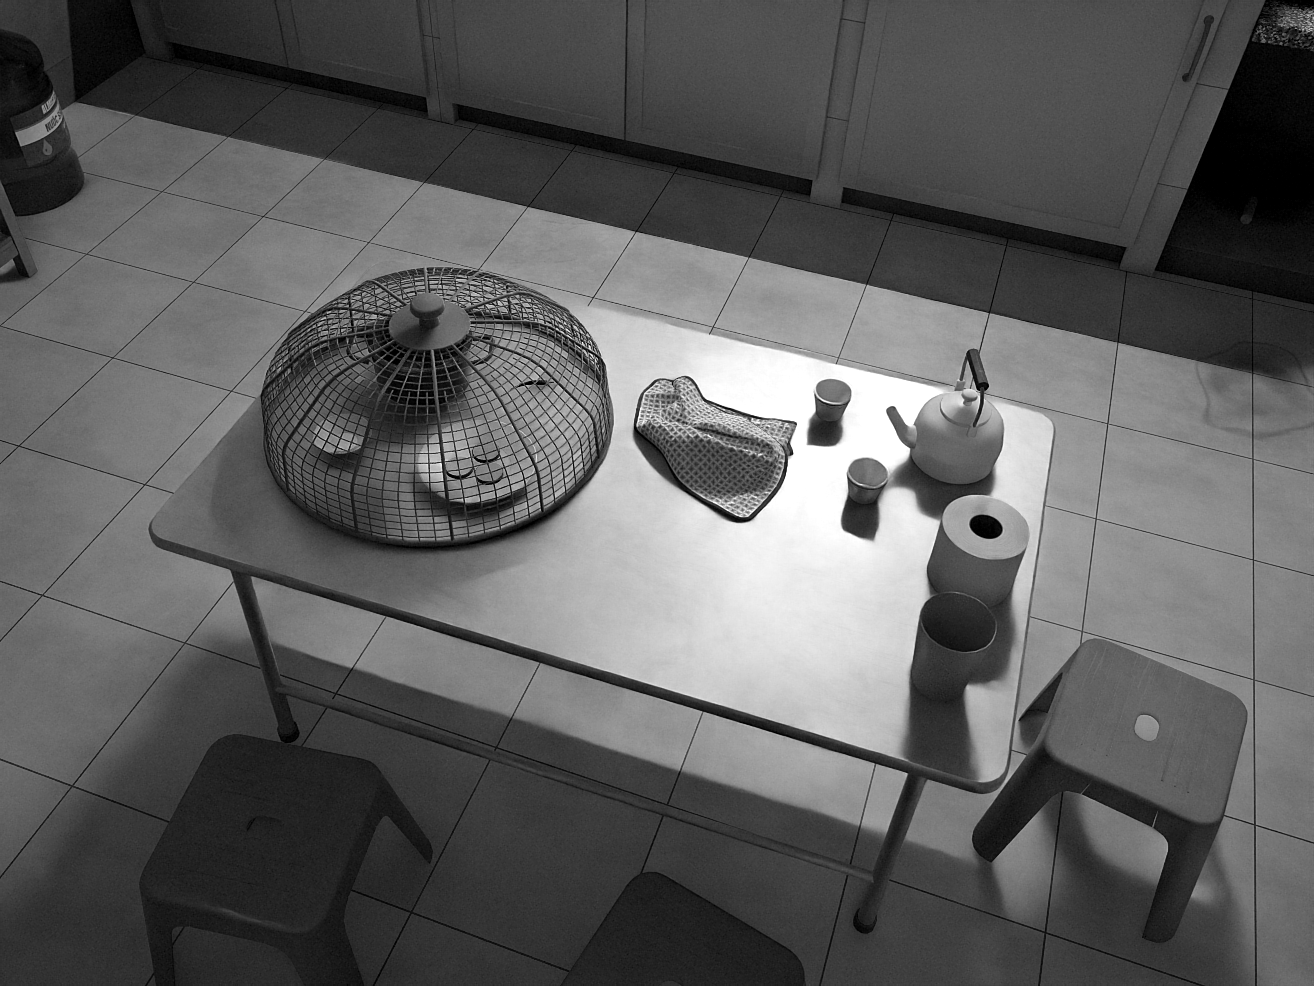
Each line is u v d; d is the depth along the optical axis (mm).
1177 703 1747
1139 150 2746
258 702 2006
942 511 1654
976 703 1433
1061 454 2498
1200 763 1677
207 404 2515
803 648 1481
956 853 1858
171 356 2619
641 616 1507
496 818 1872
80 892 1766
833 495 1668
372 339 1754
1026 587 1563
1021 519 1514
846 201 3134
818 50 2833
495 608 1508
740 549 1592
